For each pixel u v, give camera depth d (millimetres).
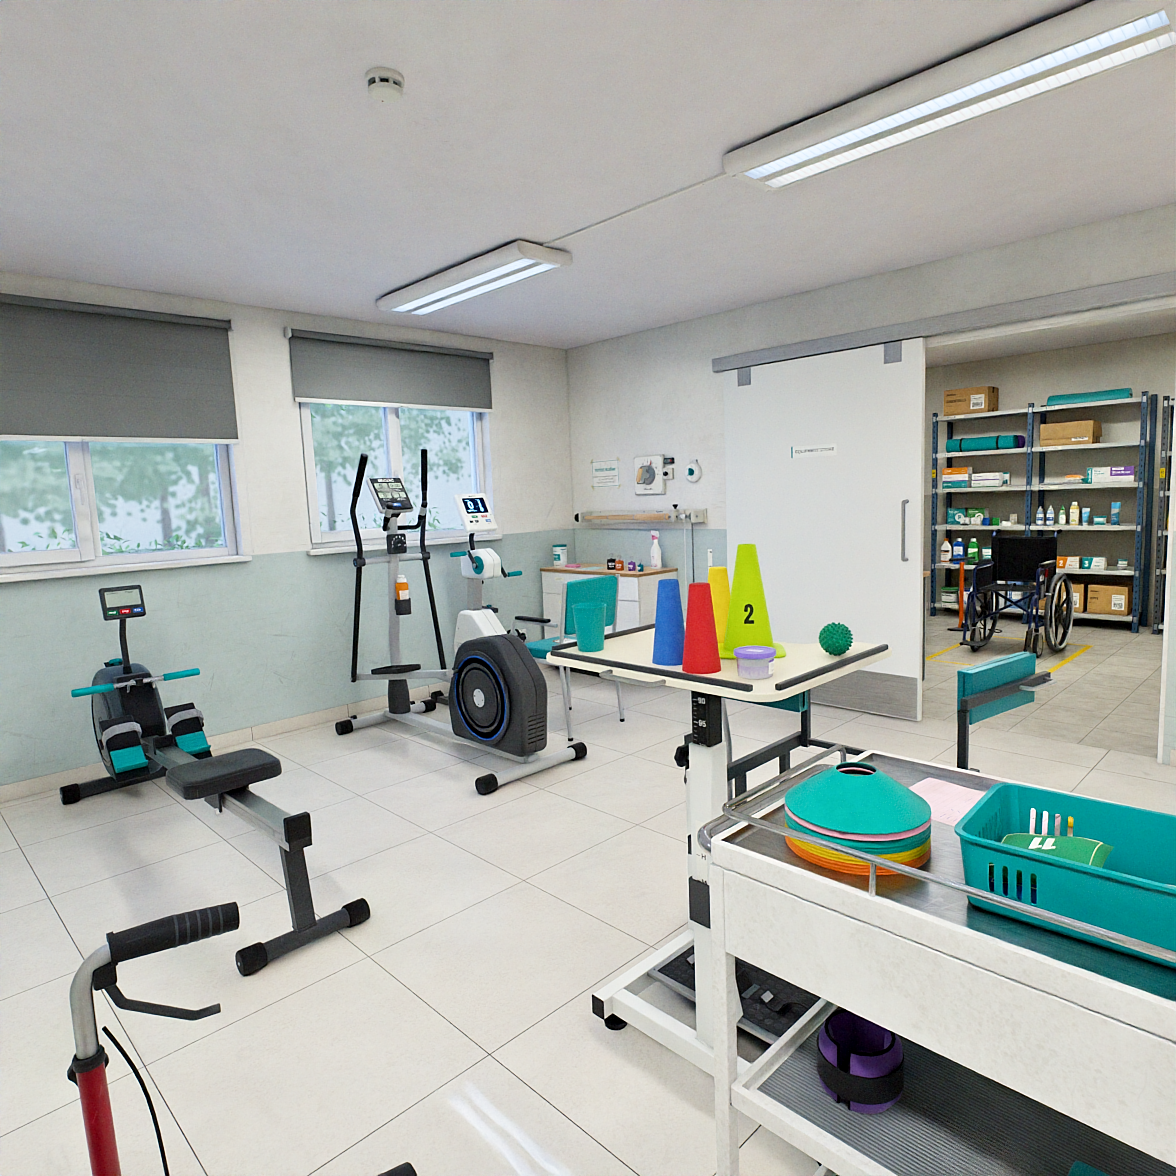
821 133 2361
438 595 5334
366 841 3082
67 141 2355
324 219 3086
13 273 3593
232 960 2308
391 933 2417
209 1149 1629
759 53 2032
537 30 1892
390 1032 1966
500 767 3865
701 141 2532
